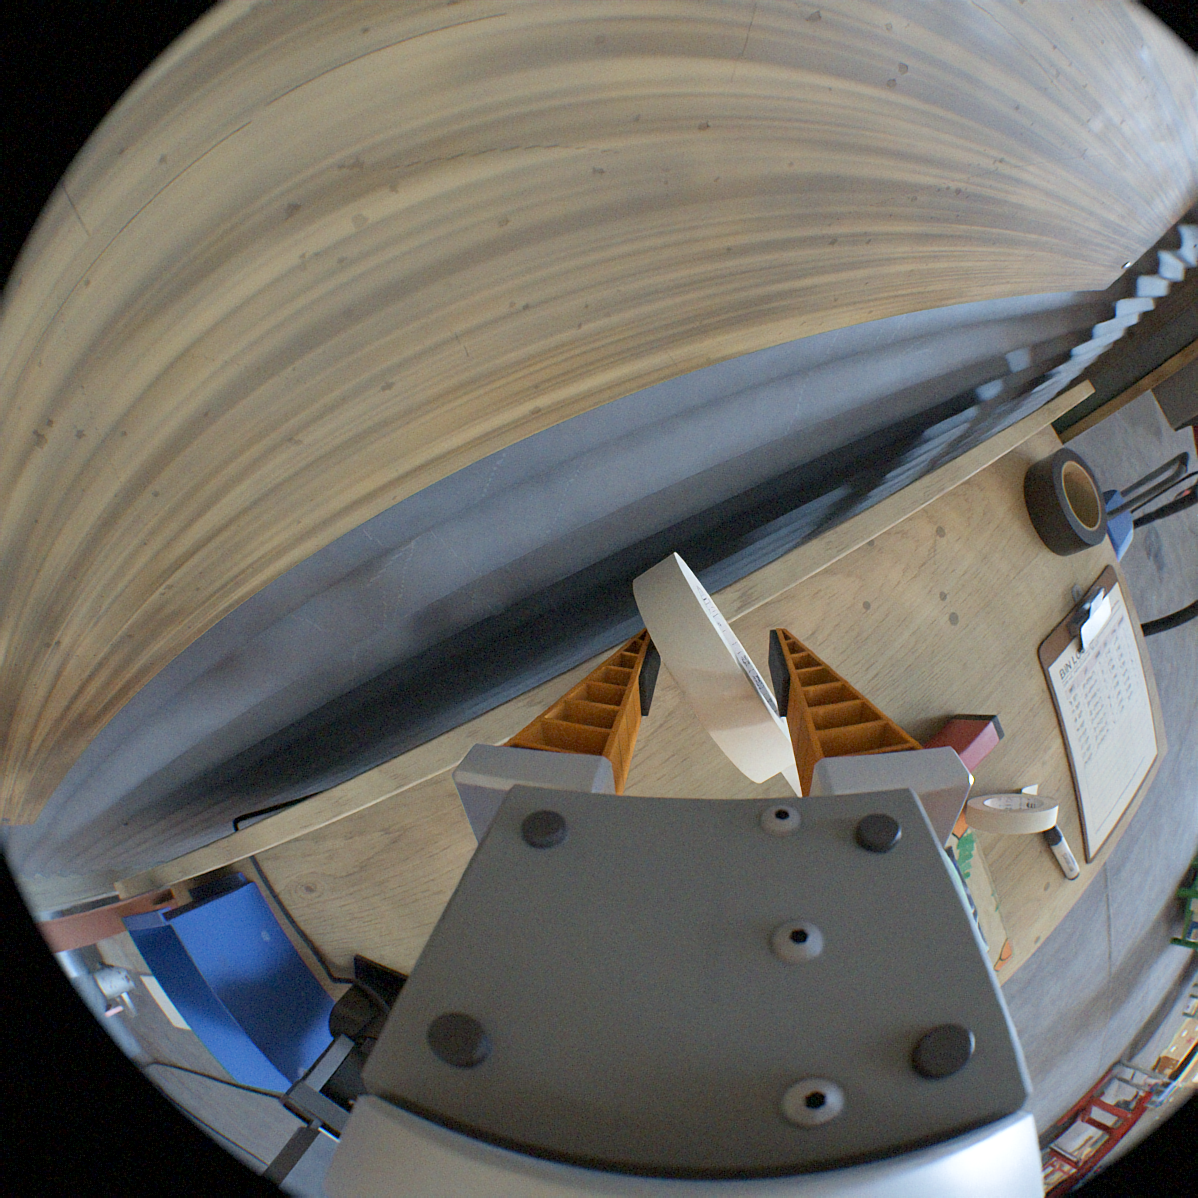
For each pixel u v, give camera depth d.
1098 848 0.324
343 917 0.231
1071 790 0.340
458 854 0.266
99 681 0.051
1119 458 1.801
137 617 0.055
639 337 0.095
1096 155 0.058
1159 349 0.324
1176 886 1.234
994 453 0.301
